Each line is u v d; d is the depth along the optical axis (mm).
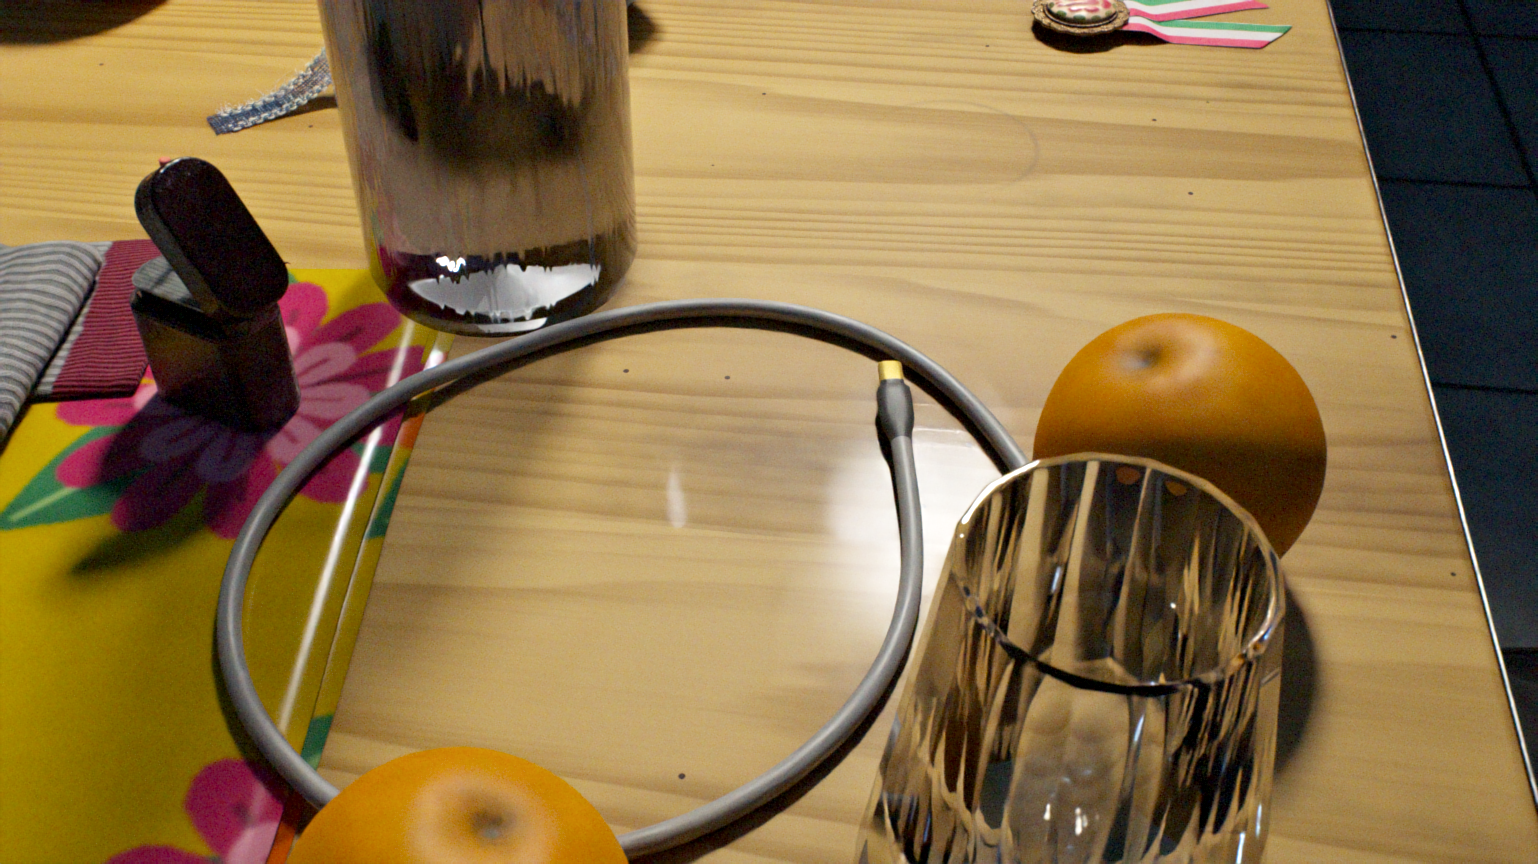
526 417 436
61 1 645
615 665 366
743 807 330
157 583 386
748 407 436
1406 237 1762
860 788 338
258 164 543
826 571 388
